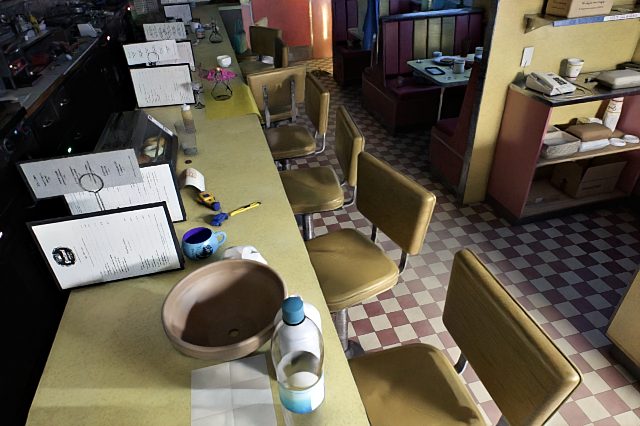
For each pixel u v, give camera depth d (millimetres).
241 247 1146
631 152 2844
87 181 1149
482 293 1050
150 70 2345
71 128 3320
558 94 2416
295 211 2029
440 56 3734
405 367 1230
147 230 1128
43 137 2786
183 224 1411
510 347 961
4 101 2590
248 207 1473
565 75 2709
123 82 5961
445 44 4191
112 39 5628
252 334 994
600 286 2354
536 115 2454
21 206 2256
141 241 1140
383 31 3979
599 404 1782
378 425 1089
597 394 1820
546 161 2575
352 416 825
